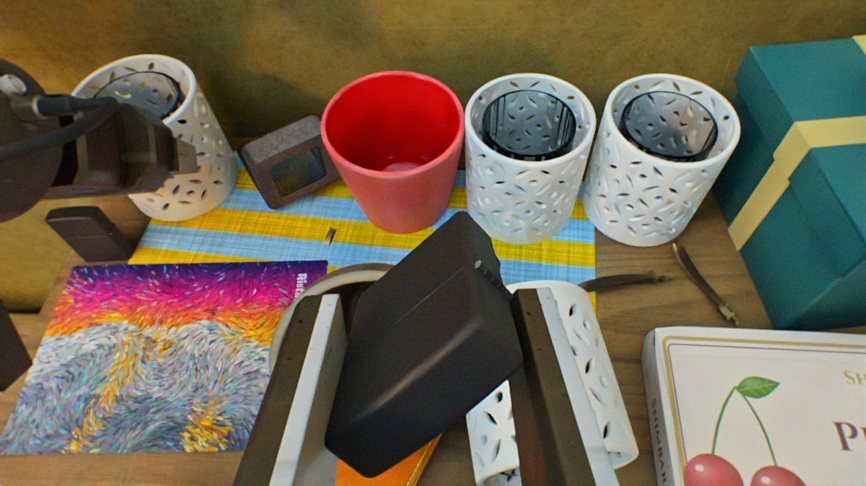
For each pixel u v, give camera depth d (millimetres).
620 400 313
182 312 427
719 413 345
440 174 396
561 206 423
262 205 483
